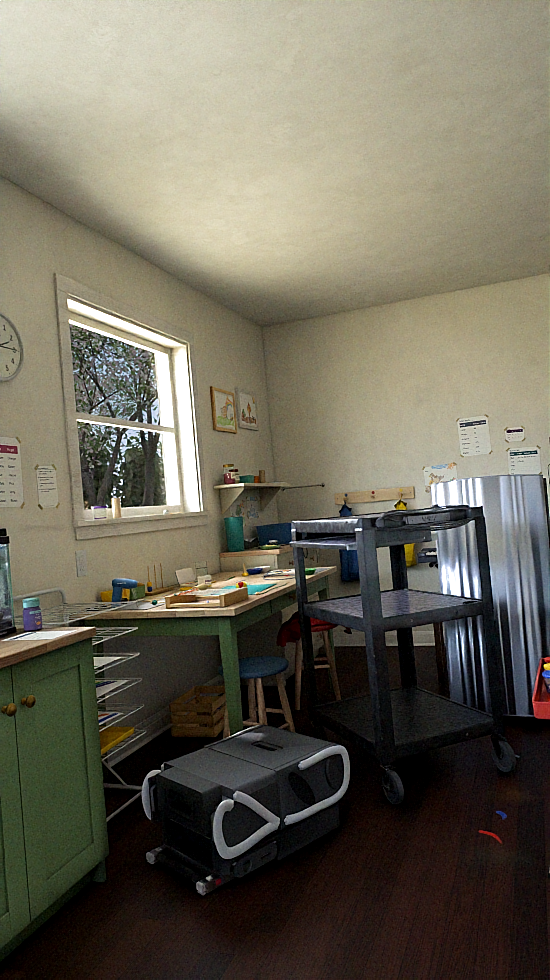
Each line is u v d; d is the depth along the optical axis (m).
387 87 2.452
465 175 3.189
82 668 2.104
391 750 2.533
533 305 4.820
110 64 2.200
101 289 3.447
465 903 1.866
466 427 4.988
